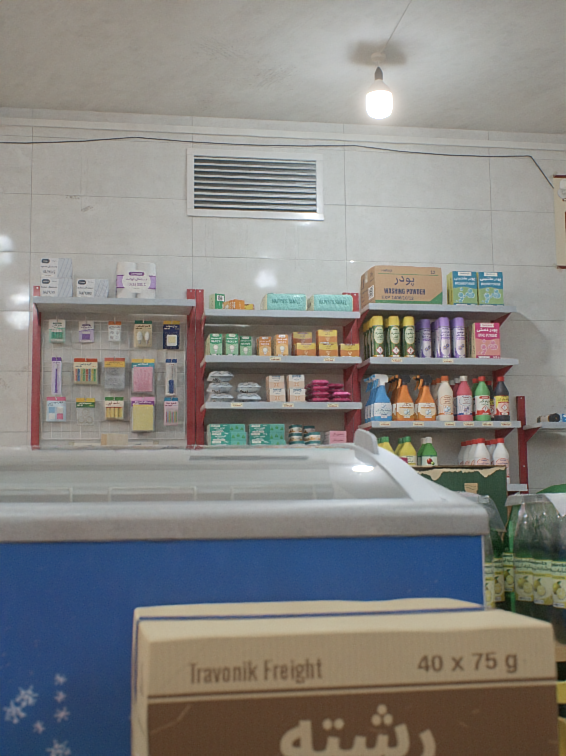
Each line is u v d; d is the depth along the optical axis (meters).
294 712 0.960
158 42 5.108
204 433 5.860
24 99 5.798
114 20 4.872
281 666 0.964
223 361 5.563
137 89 5.678
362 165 6.210
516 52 5.269
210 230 6.010
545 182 6.390
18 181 5.865
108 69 5.415
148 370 5.765
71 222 5.885
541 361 6.241
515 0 4.725
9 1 4.678
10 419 5.697
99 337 5.830
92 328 5.789
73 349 5.798
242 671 0.957
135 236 5.934
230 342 5.605
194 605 1.242
